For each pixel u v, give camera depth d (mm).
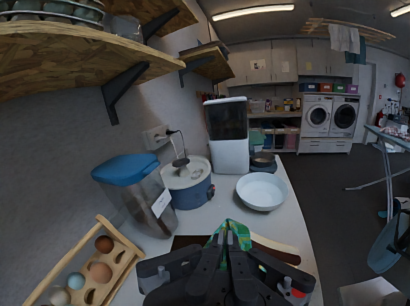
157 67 298
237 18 1383
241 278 54
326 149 2018
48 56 77
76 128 242
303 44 1778
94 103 284
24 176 120
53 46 69
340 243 684
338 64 1466
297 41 1792
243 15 1304
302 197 1305
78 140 249
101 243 205
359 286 85
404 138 417
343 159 1787
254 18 1369
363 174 1292
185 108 831
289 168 1919
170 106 665
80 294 107
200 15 1032
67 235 190
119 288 167
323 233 834
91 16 92
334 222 882
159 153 588
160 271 63
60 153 204
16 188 99
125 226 341
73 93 221
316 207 1117
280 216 314
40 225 134
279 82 2098
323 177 1520
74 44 90
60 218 185
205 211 383
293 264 166
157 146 510
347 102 1540
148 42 450
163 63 280
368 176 1216
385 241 60
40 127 155
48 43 59
